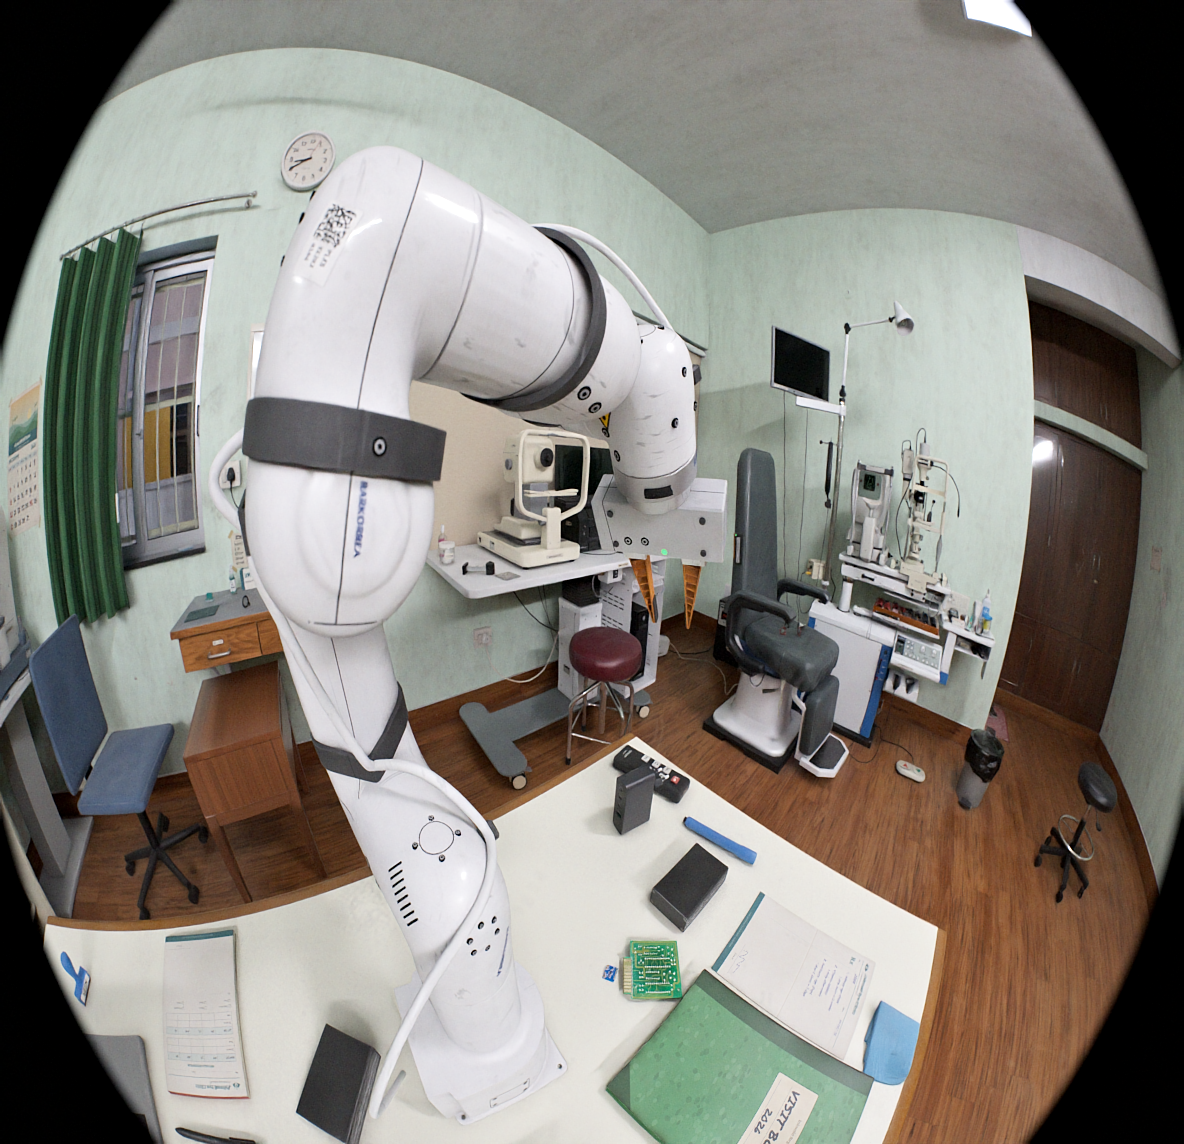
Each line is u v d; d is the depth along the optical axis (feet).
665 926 1.360
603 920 1.389
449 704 6.670
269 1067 0.458
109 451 1.832
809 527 8.569
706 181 6.957
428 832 0.643
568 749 5.978
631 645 5.784
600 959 1.227
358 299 0.305
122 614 2.357
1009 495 4.444
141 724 2.631
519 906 1.417
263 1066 0.445
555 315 0.516
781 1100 0.616
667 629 11.042
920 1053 0.531
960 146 2.321
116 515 2.099
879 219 5.526
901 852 3.840
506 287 0.439
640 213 7.450
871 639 6.111
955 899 2.767
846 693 6.593
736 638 6.533
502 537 5.782
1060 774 3.379
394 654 5.831
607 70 4.137
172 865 2.023
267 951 0.843
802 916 1.305
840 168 4.910
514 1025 0.753
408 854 0.604
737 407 9.715
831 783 5.448
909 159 3.543
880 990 0.862
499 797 5.257
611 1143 0.606
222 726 2.635
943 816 4.126
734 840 1.767
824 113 3.738
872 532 5.934
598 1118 0.683
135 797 1.547
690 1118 0.637
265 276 3.204
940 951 0.864
